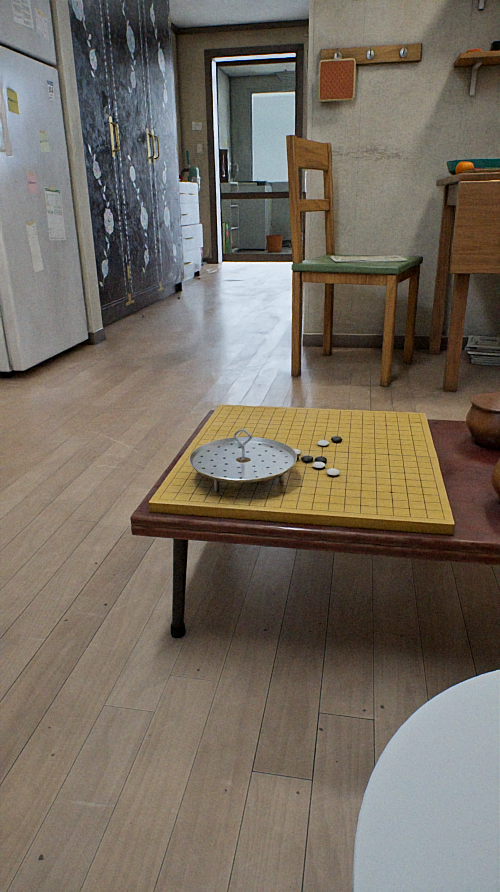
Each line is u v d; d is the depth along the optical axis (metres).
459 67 2.404
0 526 1.332
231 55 6.130
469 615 1.021
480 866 0.216
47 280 2.557
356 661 0.924
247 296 4.496
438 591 1.085
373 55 2.425
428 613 1.028
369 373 2.451
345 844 0.662
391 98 2.485
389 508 0.830
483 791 0.243
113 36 3.266
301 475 0.935
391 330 2.192
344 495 0.869
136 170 3.686
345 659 0.928
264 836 0.672
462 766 0.255
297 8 5.536
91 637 0.985
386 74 2.457
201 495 0.877
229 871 0.637
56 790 0.729
